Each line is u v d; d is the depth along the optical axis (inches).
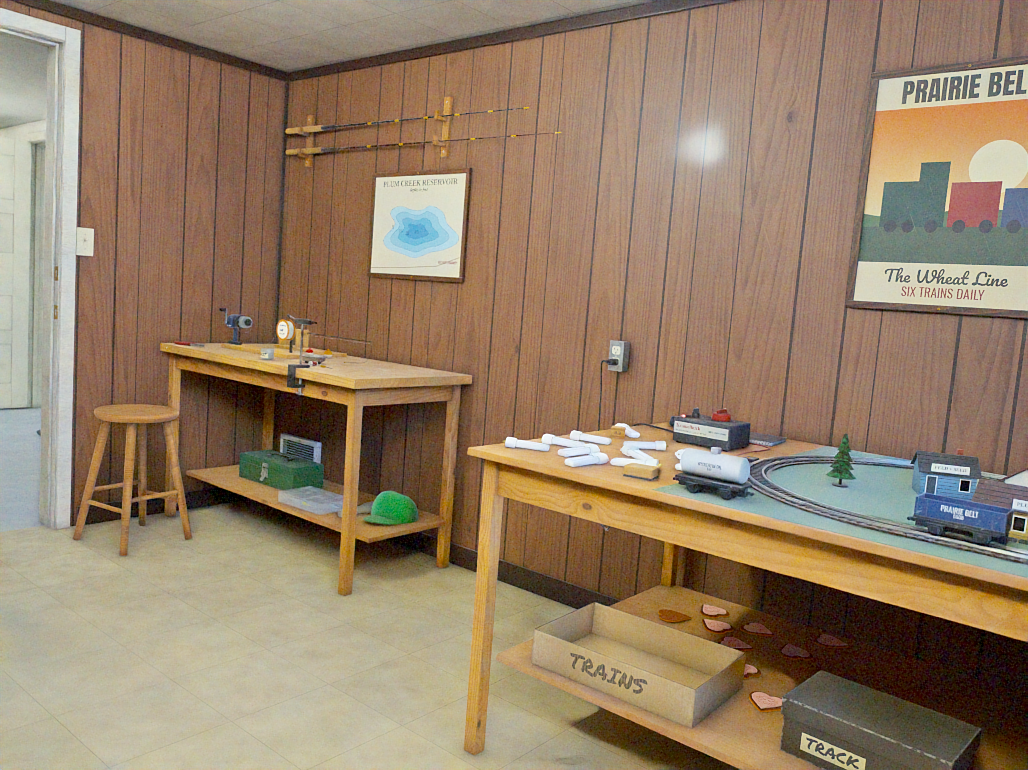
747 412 103.20
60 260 133.98
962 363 87.64
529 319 125.01
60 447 137.26
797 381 99.04
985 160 85.49
